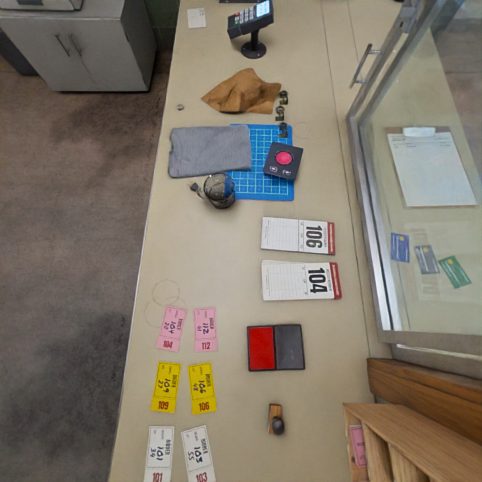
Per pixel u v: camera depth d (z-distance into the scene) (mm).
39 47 1821
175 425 630
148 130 2080
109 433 1393
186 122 945
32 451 1374
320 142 906
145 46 2062
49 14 1659
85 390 1463
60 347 1542
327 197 833
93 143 2046
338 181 852
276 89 934
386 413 464
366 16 1127
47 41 1780
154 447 616
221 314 717
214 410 637
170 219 816
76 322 1589
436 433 387
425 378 458
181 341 695
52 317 1601
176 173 859
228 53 1065
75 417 1421
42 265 1715
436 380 433
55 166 1979
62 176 1947
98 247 1751
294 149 843
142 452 613
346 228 796
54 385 1475
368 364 660
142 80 2046
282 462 602
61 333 1569
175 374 667
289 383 657
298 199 832
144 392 655
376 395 617
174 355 683
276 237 779
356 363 670
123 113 2145
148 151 2010
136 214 1830
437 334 482
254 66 1037
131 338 699
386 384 574
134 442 620
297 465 600
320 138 912
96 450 1369
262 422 629
